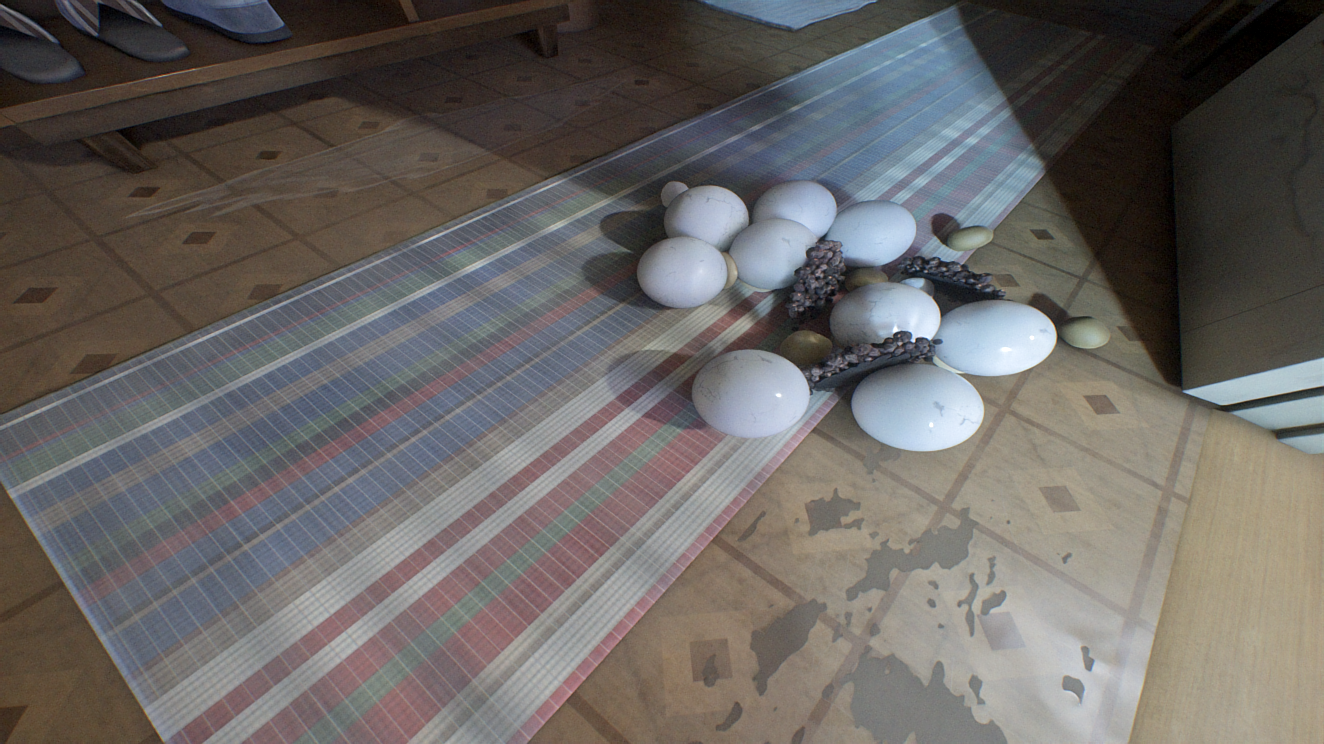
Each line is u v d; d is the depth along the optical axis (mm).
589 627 297
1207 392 429
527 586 311
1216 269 504
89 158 575
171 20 590
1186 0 1411
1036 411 428
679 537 336
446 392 399
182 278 463
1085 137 787
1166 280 560
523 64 826
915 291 379
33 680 267
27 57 485
